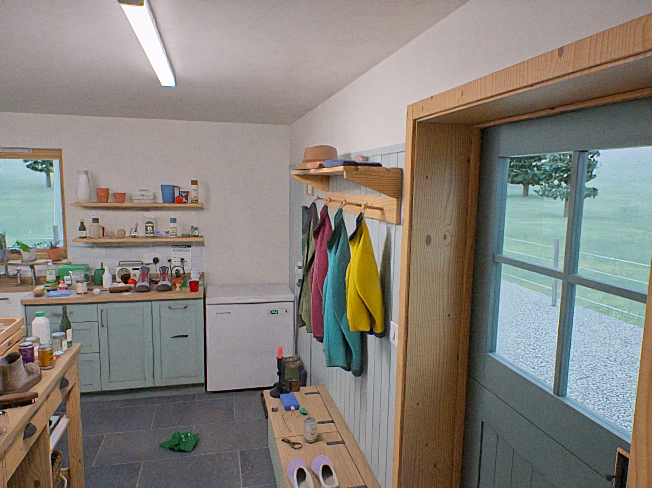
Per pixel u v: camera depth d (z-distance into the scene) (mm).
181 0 1392
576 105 1254
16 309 3538
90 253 4175
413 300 1797
